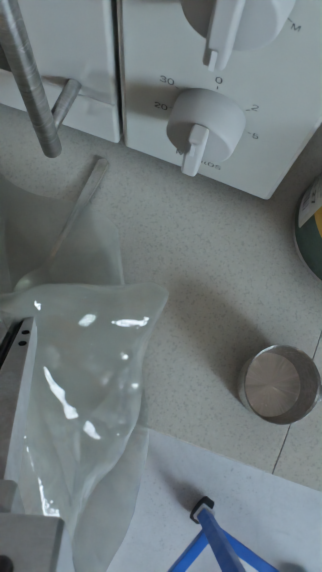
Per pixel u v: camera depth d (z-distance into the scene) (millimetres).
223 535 874
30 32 235
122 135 344
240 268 327
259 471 1156
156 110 264
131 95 259
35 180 334
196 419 305
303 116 219
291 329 320
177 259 326
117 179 336
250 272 327
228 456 301
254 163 279
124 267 323
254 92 217
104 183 335
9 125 342
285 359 314
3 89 306
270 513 1135
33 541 103
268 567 921
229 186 340
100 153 340
